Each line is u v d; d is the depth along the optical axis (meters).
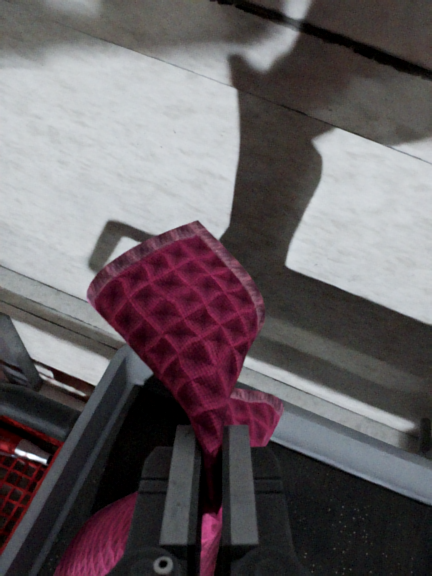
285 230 0.369
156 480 0.100
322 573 0.298
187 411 0.106
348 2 0.196
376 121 0.236
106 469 0.309
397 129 0.235
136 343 0.115
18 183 0.448
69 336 0.651
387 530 0.320
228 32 0.226
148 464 0.104
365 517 0.322
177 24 0.231
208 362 0.107
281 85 0.239
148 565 0.073
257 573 0.072
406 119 0.229
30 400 0.284
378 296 0.394
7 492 0.992
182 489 0.092
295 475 0.330
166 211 0.402
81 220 0.461
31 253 0.556
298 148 0.303
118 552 0.155
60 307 0.597
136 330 0.114
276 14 0.215
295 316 0.463
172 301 0.114
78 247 0.505
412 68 0.211
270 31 0.218
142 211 0.414
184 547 0.080
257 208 0.360
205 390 0.104
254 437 0.135
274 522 0.089
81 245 0.500
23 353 0.876
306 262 0.391
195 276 0.119
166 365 0.109
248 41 0.226
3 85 0.349
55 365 0.900
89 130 0.356
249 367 0.598
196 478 0.095
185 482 0.094
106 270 0.119
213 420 0.103
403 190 0.300
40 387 1.035
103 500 0.299
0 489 0.991
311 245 0.372
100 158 0.378
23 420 0.282
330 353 0.497
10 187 0.458
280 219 0.361
